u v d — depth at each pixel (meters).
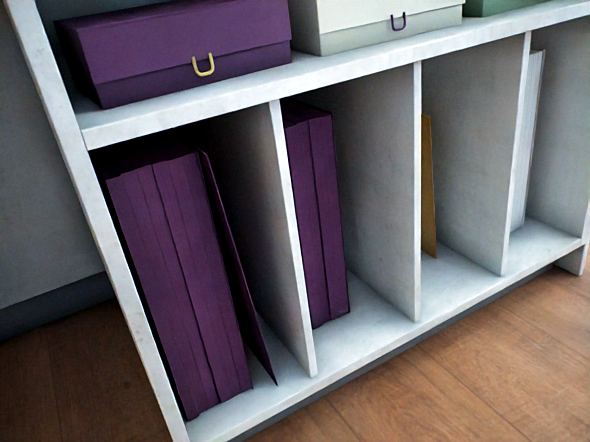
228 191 0.731
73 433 0.774
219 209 0.543
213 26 0.478
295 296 0.625
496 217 0.791
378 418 0.730
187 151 0.514
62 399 0.840
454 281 0.836
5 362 0.940
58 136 0.399
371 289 0.844
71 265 0.996
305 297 0.620
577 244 0.899
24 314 0.998
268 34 0.511
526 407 0.716
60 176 0.921
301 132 0.623
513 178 0.743
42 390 0.864
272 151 0.529
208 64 0.493
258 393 0.675
